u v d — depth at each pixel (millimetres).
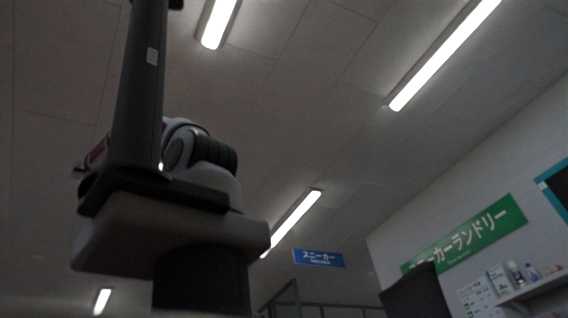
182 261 389
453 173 3577
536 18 2509
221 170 485
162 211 375
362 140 3163
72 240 3662
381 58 2561
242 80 2531
